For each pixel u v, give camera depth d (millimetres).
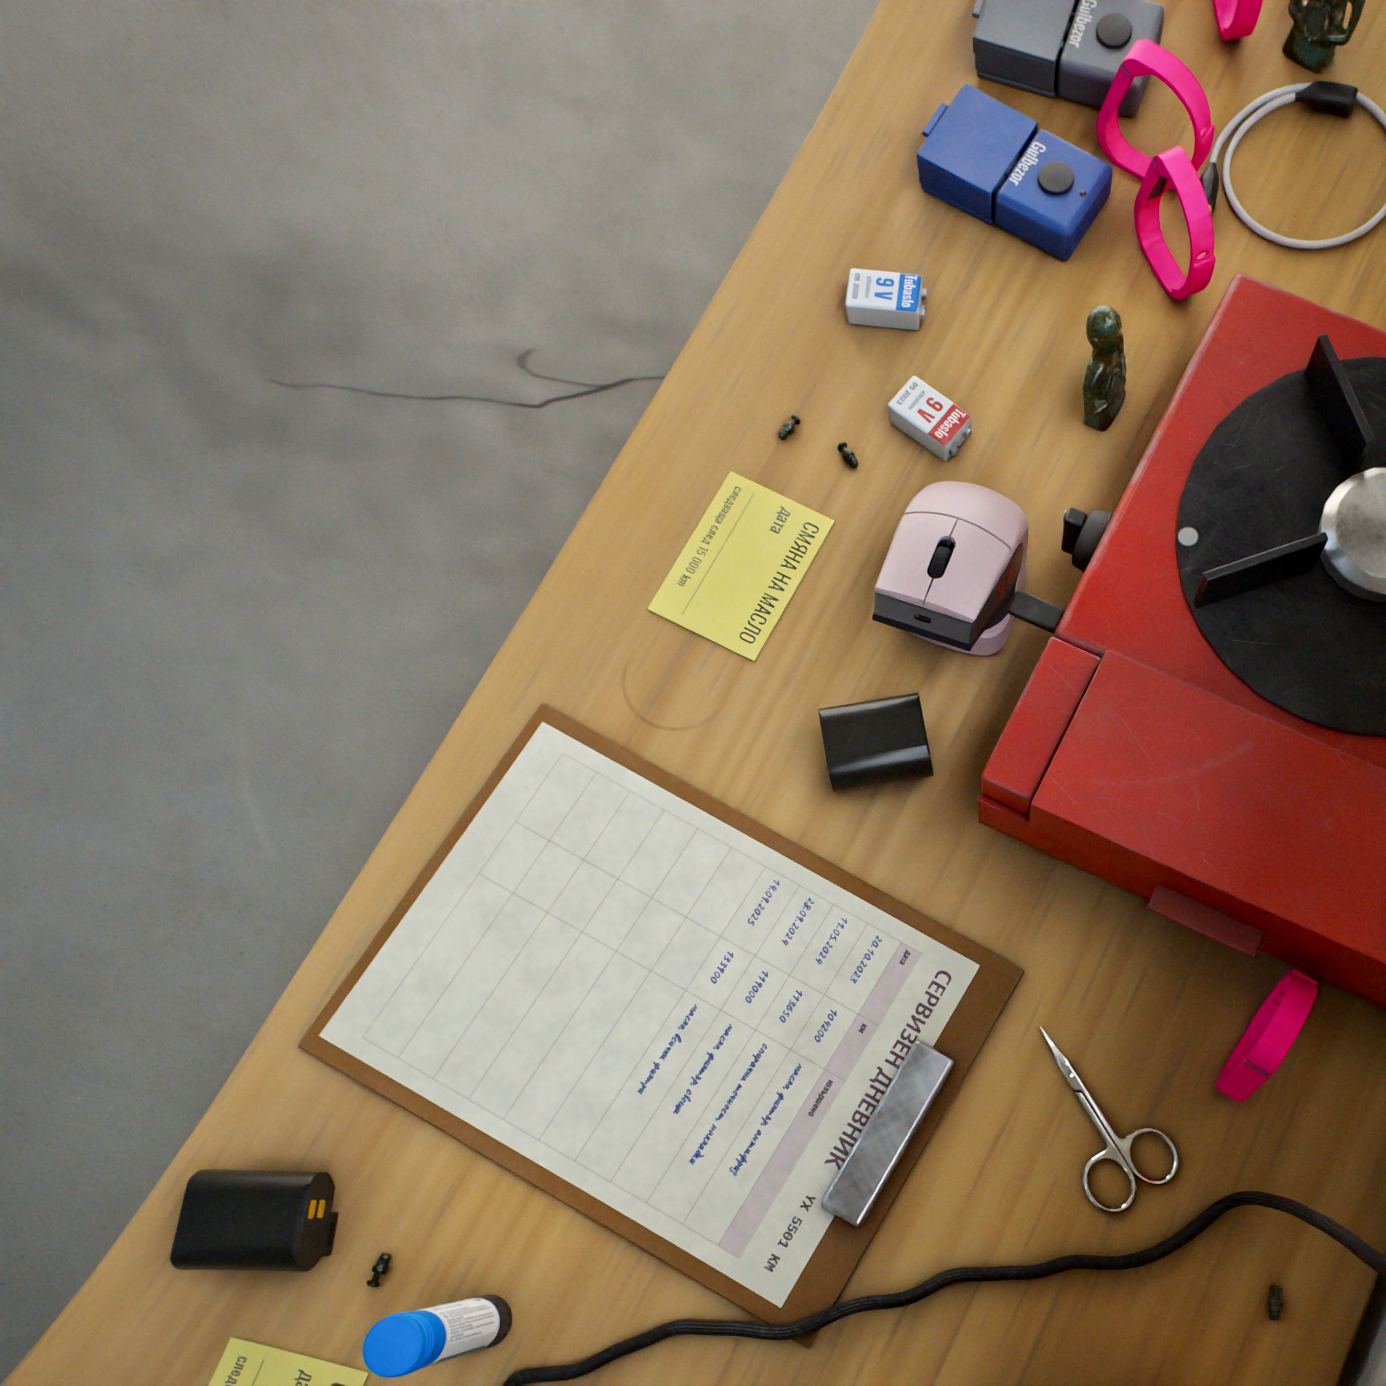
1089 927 642
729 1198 605
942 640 603
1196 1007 632
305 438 1662
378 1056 619
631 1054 620
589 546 687
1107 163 718
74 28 1768
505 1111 614
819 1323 586
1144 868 577
